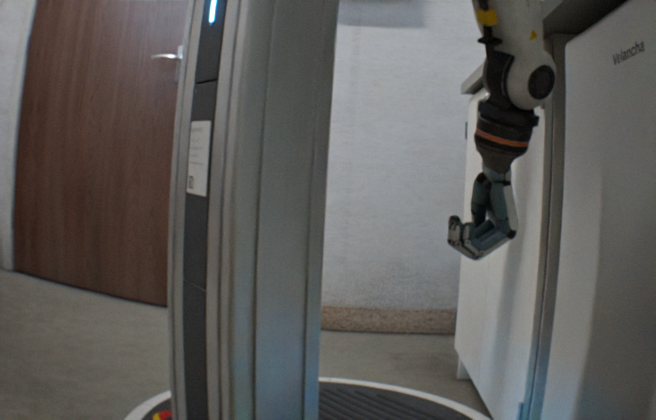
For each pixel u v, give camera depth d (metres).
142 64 2.161
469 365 1.259
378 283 2.028
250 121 0.501
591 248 0.676
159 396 0.646
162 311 1.913
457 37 2.218
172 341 0.545
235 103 0.501
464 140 2.142
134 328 1.627
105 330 1.532
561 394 0.681
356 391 0.776
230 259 0.471
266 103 0.515
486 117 0.581
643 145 0.563
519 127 0.568
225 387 0.449
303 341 0.512
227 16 0.544
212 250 0.495
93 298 1.882
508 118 0.563
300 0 0.554
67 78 2.138
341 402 0.725
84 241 2.010
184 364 0.516
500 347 0.999
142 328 1.646
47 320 1.467
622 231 0.590
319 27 0.573
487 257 1.215
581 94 0.772
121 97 2.132
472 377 1.206
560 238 0.857
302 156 0.537
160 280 1.997
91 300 1.846
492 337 1.074
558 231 0.859
